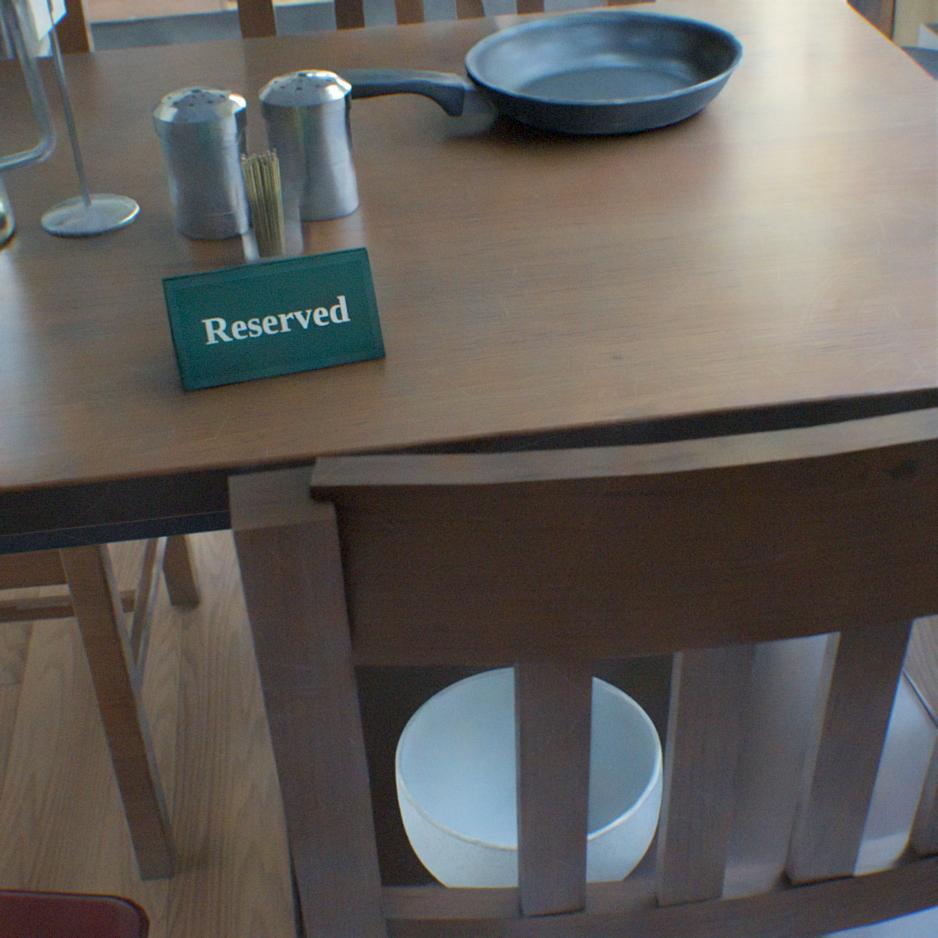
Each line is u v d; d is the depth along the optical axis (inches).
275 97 38.06
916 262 35.92
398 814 37.37
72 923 35.25
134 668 55.38
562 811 24.92
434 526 20.67
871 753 24.87
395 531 20.75
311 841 24.74
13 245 39.44
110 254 38.67
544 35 48.07
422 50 51.02
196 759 65.29
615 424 30.75
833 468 20.52
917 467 20.80
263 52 51.73
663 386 31.74
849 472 20.61
